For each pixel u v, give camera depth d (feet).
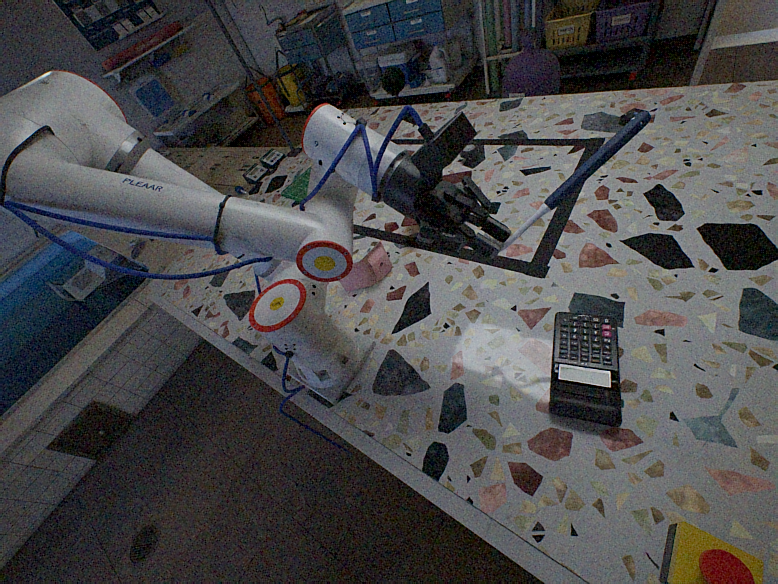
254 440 5.252
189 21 12.618
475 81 10.535
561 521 1.524
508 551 1.528
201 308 3.460
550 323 2.120
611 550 1.415
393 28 9.103
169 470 5.435
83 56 10.589
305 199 1.538
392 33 9.121
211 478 5.097
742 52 7.137
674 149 2.672
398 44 11.137
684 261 2.082
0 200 1.193
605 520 1.478
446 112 4.341
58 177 1.240
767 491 1.372
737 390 1.606
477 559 3.509
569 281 2.258
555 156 3.096
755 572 1.146
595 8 7.066
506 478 1.693
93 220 1.302
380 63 10.522
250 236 1.419
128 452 5.940
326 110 1.492
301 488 4.557
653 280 2.072
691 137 2.691
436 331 2.361
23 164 1.214
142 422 6.271
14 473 5.165
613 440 1.645
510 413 1.874
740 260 1.974
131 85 11.531
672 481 1.485
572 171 2.900
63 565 5.017
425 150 1.188
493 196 3.038
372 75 11.732
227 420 5.659
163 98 12.303
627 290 2.087
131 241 8.026
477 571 3.451
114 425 6.135
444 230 1.497
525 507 1.598
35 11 9.597
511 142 3.459
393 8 8.615
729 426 1.535
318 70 13.613
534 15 7.596
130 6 11.177
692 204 2.311
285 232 1.445
